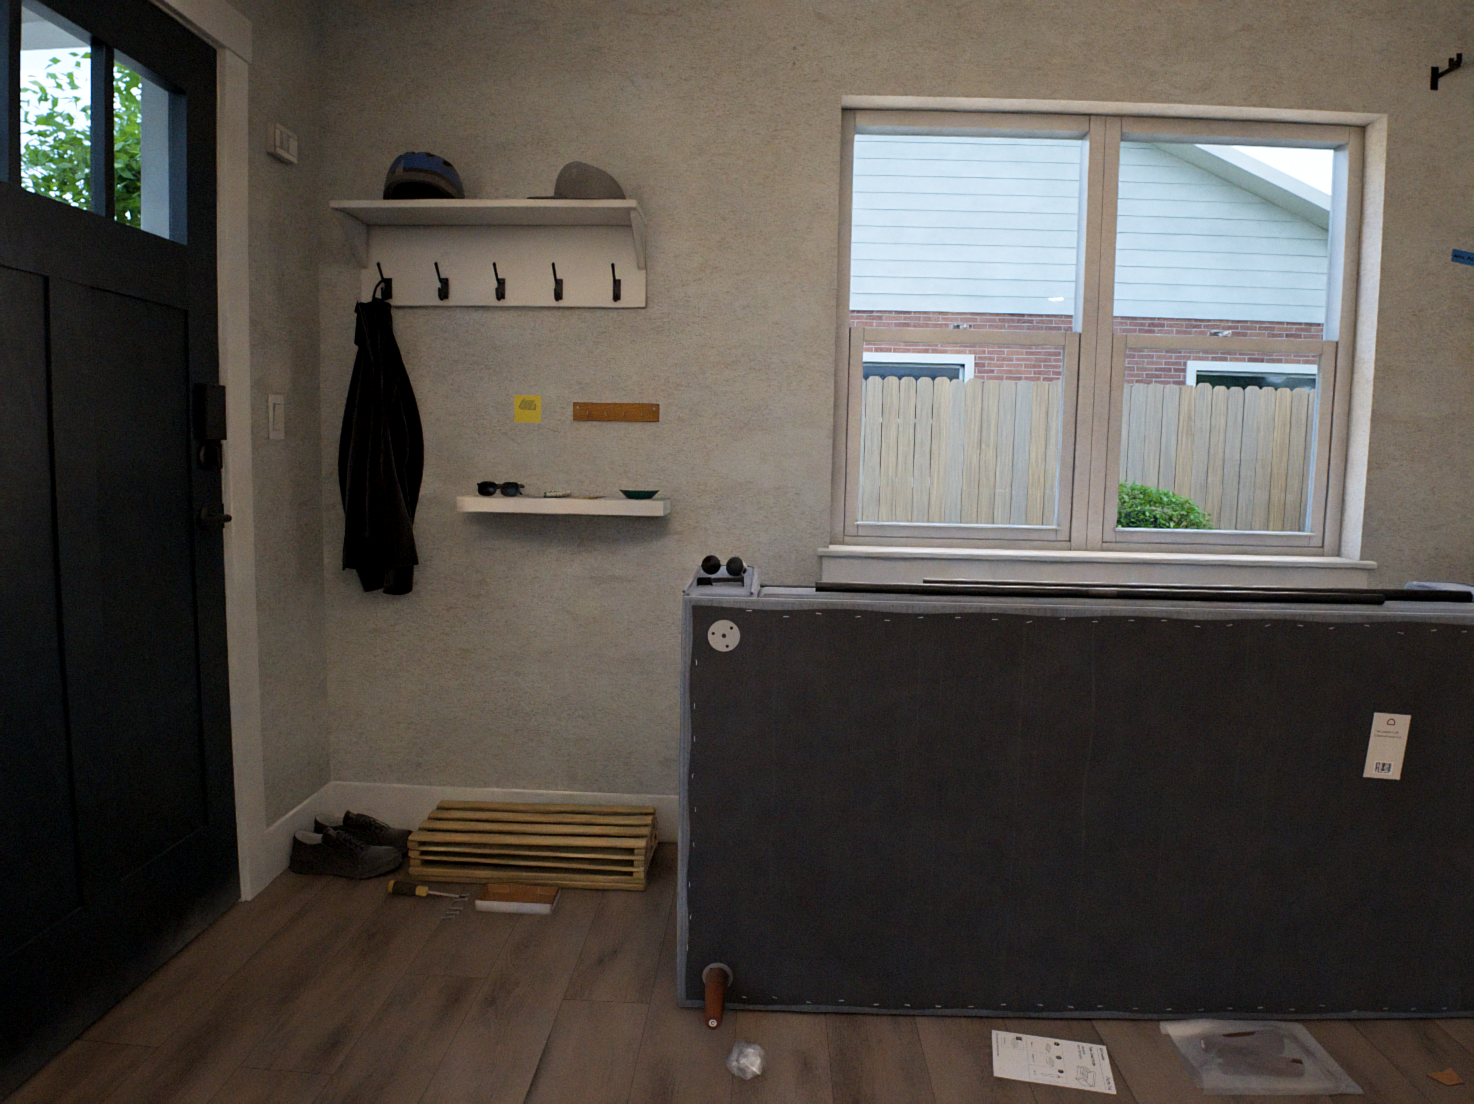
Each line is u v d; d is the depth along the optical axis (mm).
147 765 1815
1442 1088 1537
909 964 1754
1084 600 1719
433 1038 1669
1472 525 2423
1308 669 1673
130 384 1743
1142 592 1725
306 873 2306
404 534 2384
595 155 2409
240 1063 1570
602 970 1918
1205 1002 1742
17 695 1477
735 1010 1788
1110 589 1730
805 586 1833
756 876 1746
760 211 2409
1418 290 2369
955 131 2493
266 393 2221
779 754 1721
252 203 2125
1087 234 2478
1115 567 2455
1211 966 1734
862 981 1761
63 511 1566
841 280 2512
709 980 1729
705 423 2468
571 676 2549
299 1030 1673
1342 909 1715
